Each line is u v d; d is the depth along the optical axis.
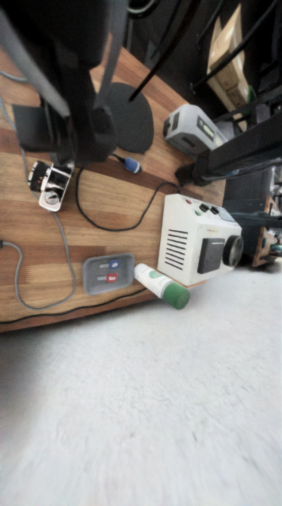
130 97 0.262
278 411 0.167
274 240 1.648
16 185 0.212
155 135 0.342
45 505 0.109
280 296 0.635
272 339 0.336
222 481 0.118
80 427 0.154
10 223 0.220
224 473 0.122
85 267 0.308
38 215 0.243
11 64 0.167
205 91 1.493
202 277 0.368
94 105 0.065
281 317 0.427
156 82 0.305
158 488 0.112
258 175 3.059
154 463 0.123
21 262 0.241
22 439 0.138
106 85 0.062
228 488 0.116
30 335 0.310
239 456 0.132
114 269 0.358
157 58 1.040
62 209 0.264
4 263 0.225
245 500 0.114
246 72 1.983
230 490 0.116
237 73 1.184
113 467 0.121
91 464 0.123
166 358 0.303
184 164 0.409
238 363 0.264
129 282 0.374
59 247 0.276
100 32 0.051
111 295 0.373
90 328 0.379
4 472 0.124
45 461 0.126
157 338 0.377
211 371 0.251
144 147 0.322
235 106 1.590
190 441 0.140
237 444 0.139
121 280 0.376
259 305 0.562
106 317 0.444
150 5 0.754
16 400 0.173
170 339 0.374
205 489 0.114
